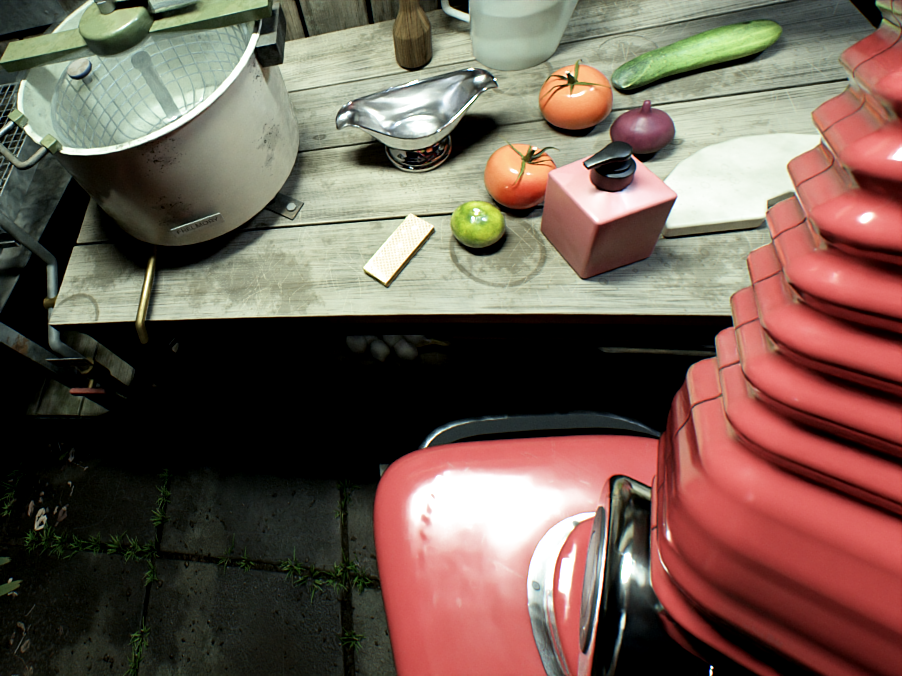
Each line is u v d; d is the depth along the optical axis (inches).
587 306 26.03
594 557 13.91
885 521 9.08
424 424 53.53
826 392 8.89
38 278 69.51
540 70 34.60
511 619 19.84
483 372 45.86
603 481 21.11
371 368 48.77
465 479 22.35
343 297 29.97
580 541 17.20
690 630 11.25
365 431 54.75
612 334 29.68
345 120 32.13
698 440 10.60
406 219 30.86
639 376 42.73
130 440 62.08
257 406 59.52
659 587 11.67
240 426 58.61
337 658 46.54
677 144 29.21
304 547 51.14
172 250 35.76
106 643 52.32
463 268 28.80
